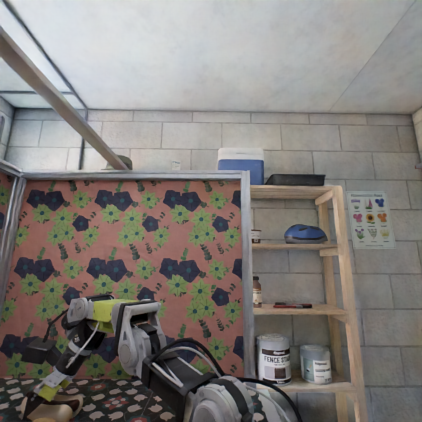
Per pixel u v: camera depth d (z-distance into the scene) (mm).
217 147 1853
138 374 449
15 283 824
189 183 900
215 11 1166
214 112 1919
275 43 1332
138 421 555
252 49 1369
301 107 1868
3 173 840
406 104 1826
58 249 849
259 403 630
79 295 815
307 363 1372
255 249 1690
